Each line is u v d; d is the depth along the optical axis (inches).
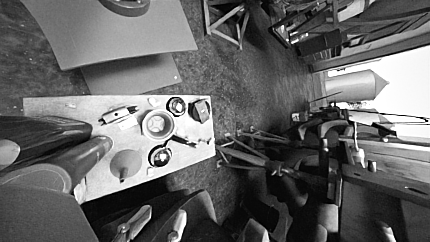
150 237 7.44
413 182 10.30
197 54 41.90
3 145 3.13
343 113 101.18
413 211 10.00
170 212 10.59
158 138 11.74
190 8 40.87
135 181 12.28
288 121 104.21
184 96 16.93
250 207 55.79
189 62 39.55
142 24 14.83
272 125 79.80
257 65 71.10
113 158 10.75
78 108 9.51
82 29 10.54
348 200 14.26
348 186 14.33
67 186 3.61
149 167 13.27
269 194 73.46
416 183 10.18
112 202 23.72
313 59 154.24
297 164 58.18
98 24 11.52
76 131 7.20
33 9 8.29
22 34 16.01
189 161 16.83
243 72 60.29
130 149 12.19
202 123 17.55
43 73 17.47
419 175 17.72
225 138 48.20
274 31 43.47
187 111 17.12
